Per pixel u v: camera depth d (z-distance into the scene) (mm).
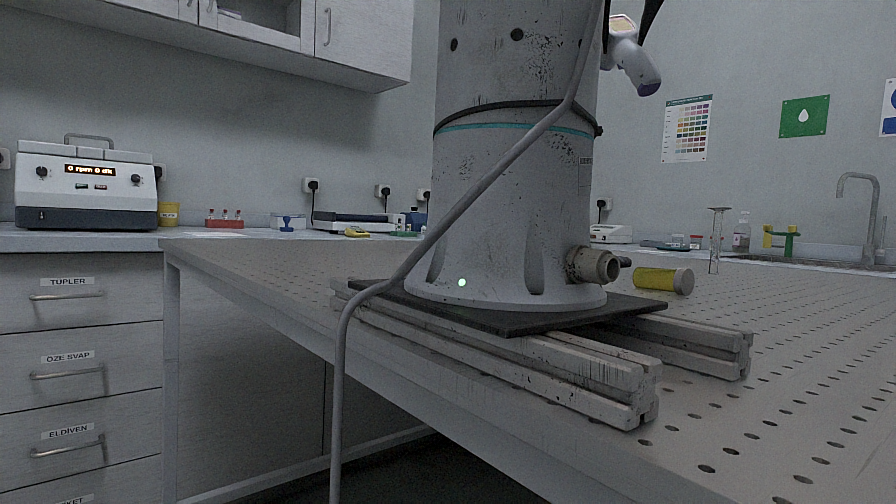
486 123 312
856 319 541
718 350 303
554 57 306
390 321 365
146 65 1734
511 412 249
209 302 1356
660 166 2289
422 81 2496
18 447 1127
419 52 2468
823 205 1802
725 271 1062
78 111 1626
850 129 1741
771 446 210
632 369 212
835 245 1753
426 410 326
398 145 2439
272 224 1968
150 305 1266
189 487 1370
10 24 1506
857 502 171
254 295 586
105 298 1203
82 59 1621
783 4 1900
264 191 2035
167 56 1771
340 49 1880
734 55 2036
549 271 311
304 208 2153
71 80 1608
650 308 348
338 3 1858
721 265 1230
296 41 1769
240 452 1452
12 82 1520
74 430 1190
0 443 1107
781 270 1171
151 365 1281
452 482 1750
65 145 1292
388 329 368
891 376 327
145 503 1304
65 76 1597
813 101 1823
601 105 2541
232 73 1915
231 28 1627
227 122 1919
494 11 306
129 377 1252
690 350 316
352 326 386
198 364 1354
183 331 1321
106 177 1320
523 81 305
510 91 306
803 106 1847
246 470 1469
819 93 1810
